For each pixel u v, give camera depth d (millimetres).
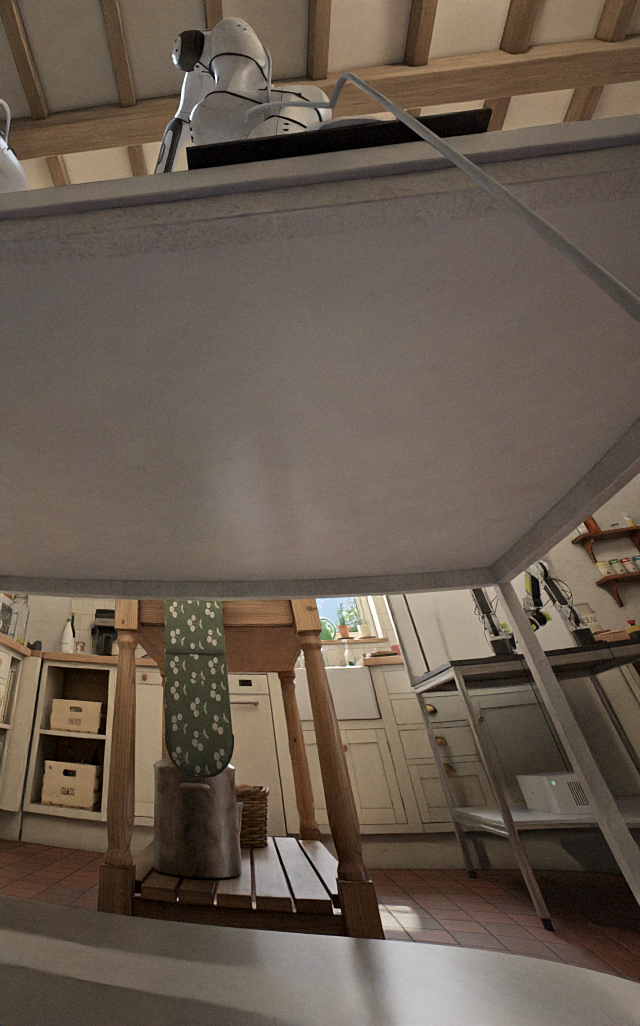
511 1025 376
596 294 403
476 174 205
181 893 718
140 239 352
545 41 1997
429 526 749
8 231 374
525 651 761
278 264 403
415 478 637
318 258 396
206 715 918
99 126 2211
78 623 3322
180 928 538
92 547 886
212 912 695
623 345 445
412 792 1951
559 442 567
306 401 527
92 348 490
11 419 594
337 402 525
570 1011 403
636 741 1868
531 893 1187
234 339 467
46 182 2650
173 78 2241
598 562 2841
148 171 2562
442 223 366
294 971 435
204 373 504
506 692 2190
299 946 493
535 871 1623
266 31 2080
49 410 573
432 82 1971
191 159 407
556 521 688
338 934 645
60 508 769
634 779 1768
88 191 389
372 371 487
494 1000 403
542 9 1919
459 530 759
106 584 1020
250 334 461
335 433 567
